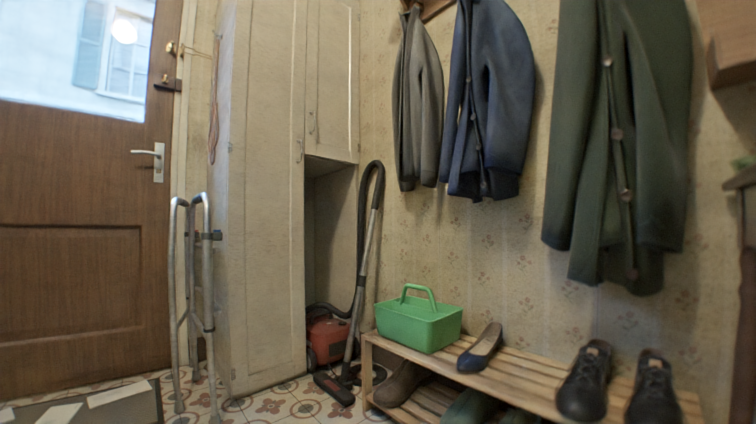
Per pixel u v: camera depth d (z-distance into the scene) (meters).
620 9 0.544
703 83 0.523
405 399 0.925
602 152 0.555
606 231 0.545
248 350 1.058
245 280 1.062
